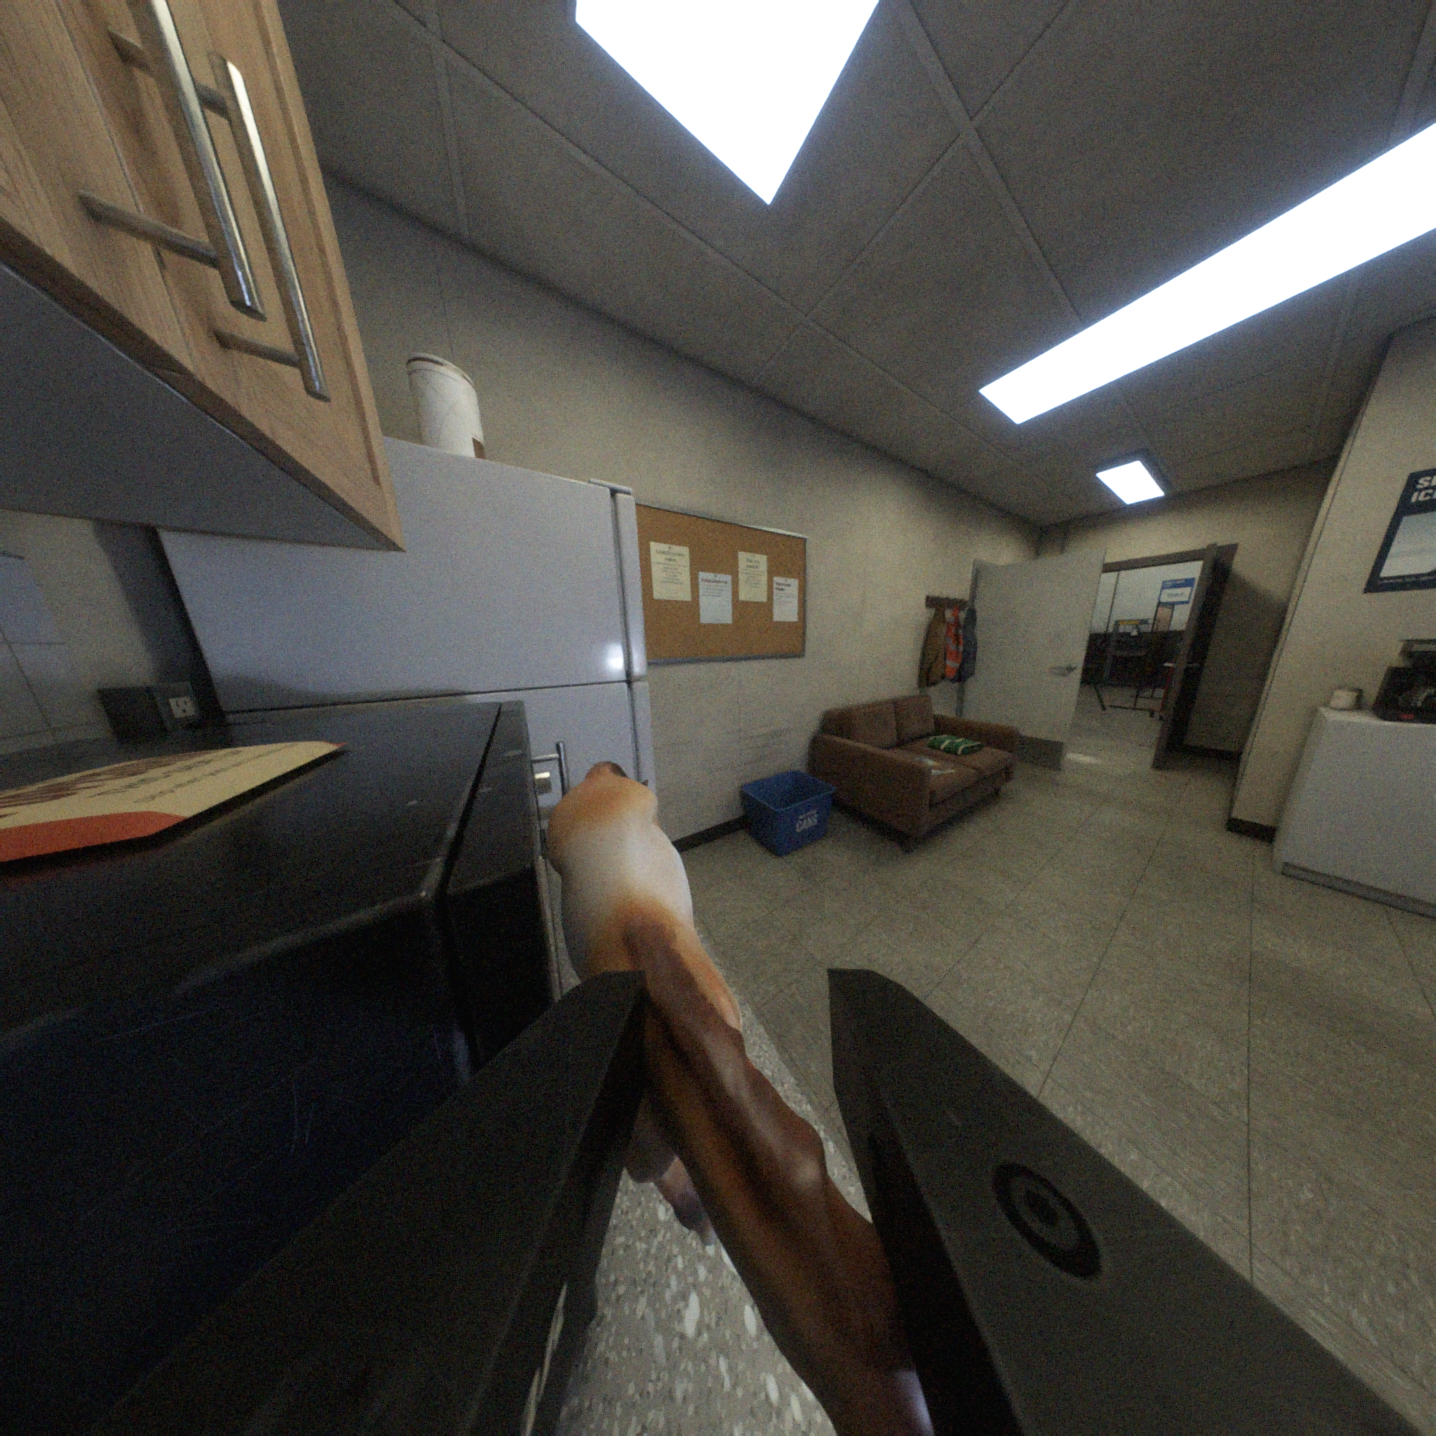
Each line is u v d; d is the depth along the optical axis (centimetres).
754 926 150.9
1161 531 354.7
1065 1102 93.9
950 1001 119.0
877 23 79.1
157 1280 9.9
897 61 83.9
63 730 40.4
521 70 83.7
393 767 24.5
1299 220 120.0
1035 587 319.1
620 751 91.1
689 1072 6.5
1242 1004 118.6
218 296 23.1
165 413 23.1
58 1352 9.3
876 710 247.7
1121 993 121.6
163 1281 10.0
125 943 10.3
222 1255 10.5
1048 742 325.3
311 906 11.4
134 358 19.3
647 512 162.3
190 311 20.7
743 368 169.6
